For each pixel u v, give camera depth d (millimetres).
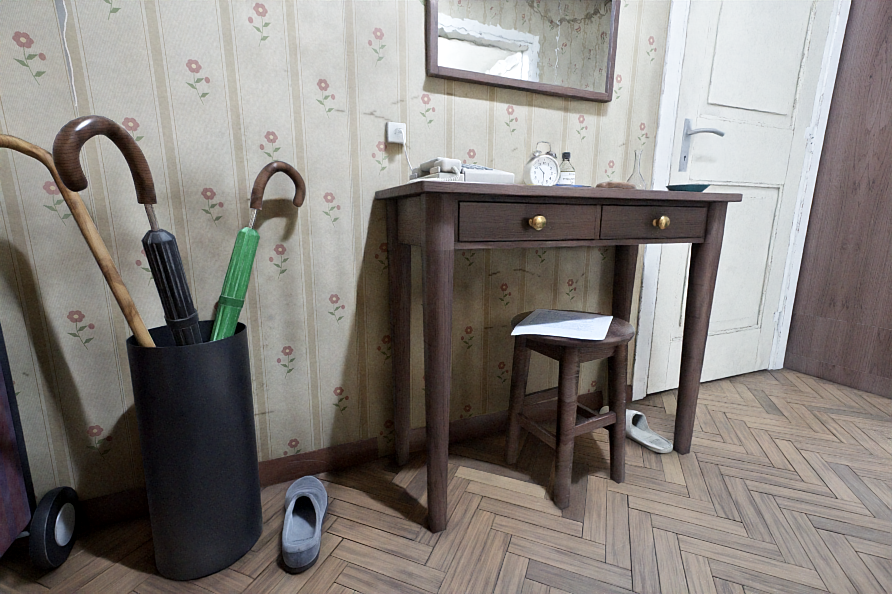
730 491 1096
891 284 1658
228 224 964
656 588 808
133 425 961
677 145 1493
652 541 923
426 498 1051
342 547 896
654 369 1661
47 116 813
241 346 828
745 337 1867
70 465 928
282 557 871
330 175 1035
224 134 931
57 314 871
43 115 811
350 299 1111
